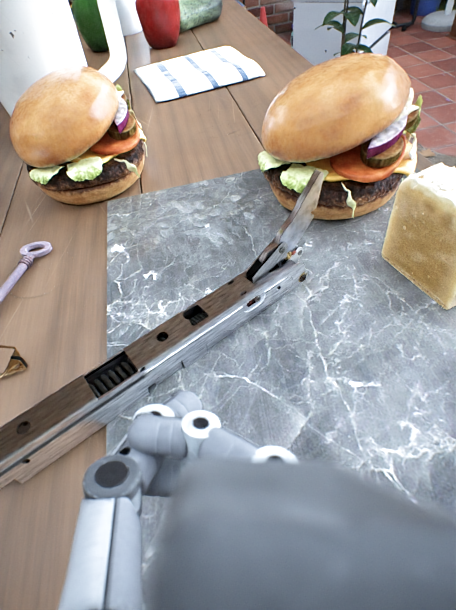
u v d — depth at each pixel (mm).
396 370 225
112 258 324
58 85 337
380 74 260
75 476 208
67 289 309
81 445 219
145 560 175
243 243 318
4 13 377
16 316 295
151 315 276
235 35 740
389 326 246
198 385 233
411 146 294
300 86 286
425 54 2587
